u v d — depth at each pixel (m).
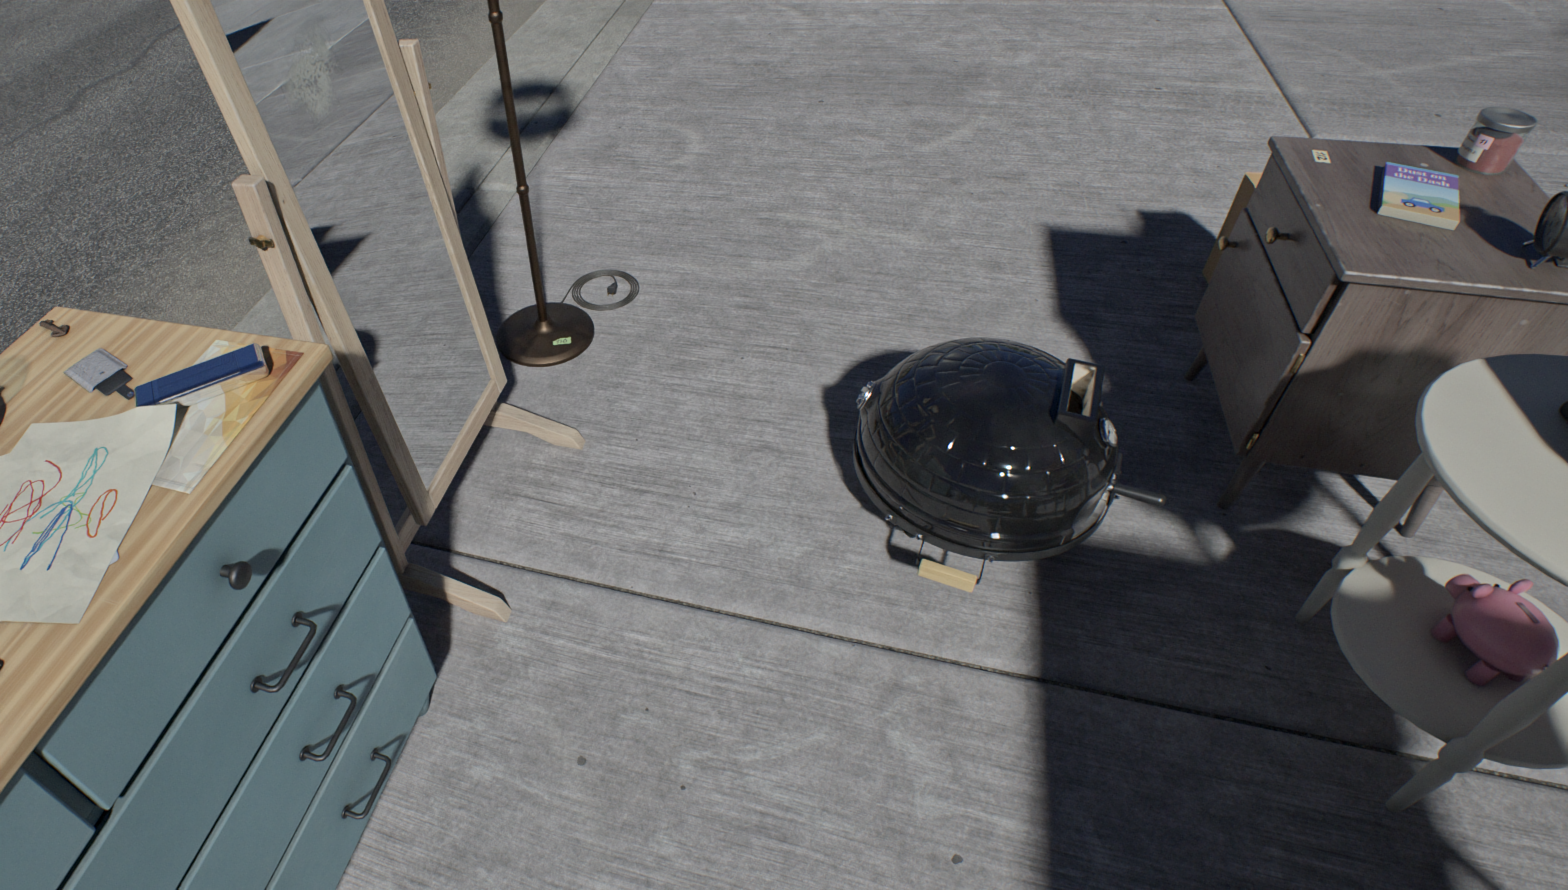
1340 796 1.266
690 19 4.108
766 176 2.902
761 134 3.132
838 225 2.626
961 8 3.796
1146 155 2.696
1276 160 1.561
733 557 1.777
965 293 2.303
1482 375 1.115
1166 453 1.810
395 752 1.416
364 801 1.335
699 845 1.369
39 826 0.743
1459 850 1.182
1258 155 2.615
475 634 1.726
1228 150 2.658
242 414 0.978
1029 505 1.490
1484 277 1.227
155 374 1.063
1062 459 1.482
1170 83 3.036
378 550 1.281
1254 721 1.383
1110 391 1.967
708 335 2.319
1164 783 1.326
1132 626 1.532
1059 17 3.594
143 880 0.880
